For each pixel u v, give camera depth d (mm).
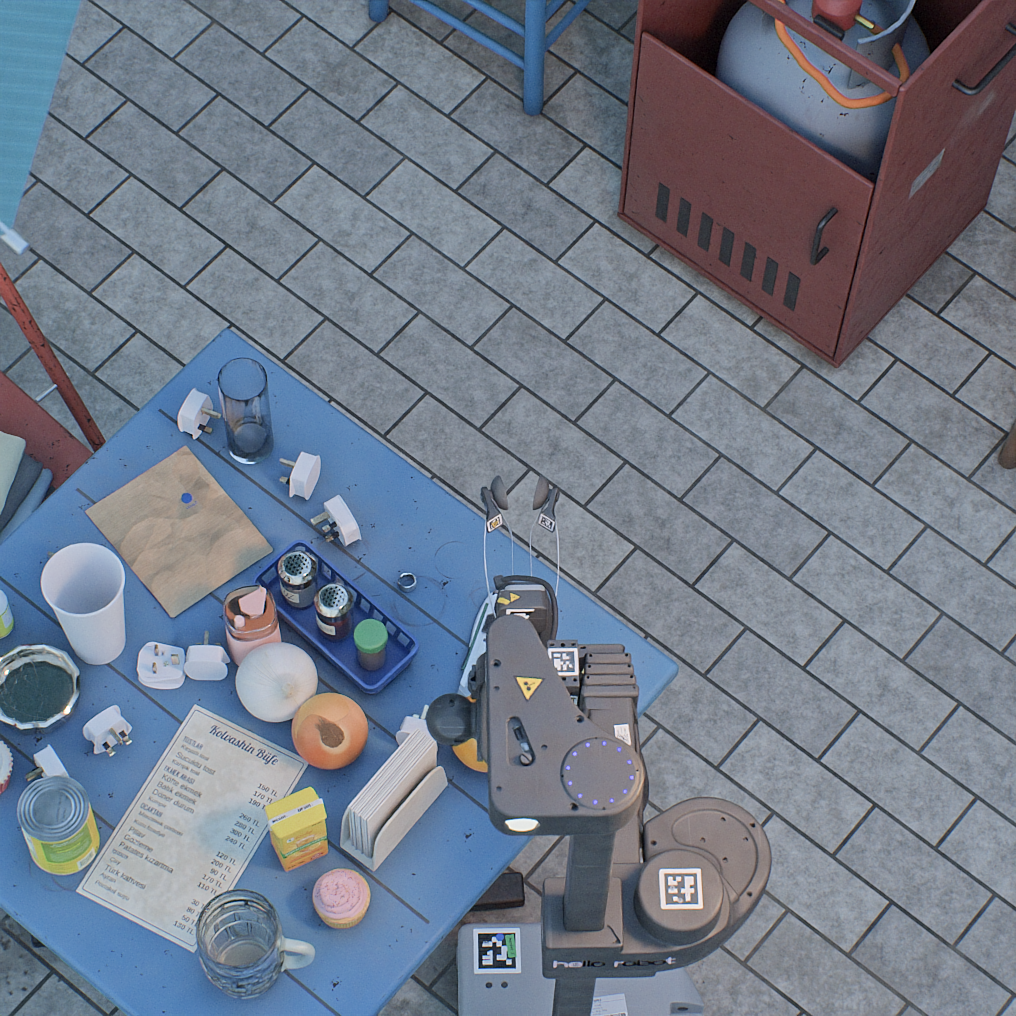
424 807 3147
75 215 4384
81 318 4300
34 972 3829
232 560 3288
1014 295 4348
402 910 3106
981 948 3869
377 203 4405
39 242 4360
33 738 3192
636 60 4006
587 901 2683
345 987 3066
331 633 3224
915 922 3884
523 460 4201
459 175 4431
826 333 4192
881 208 3886
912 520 4167
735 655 4062
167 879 3117
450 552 3308
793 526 4159
